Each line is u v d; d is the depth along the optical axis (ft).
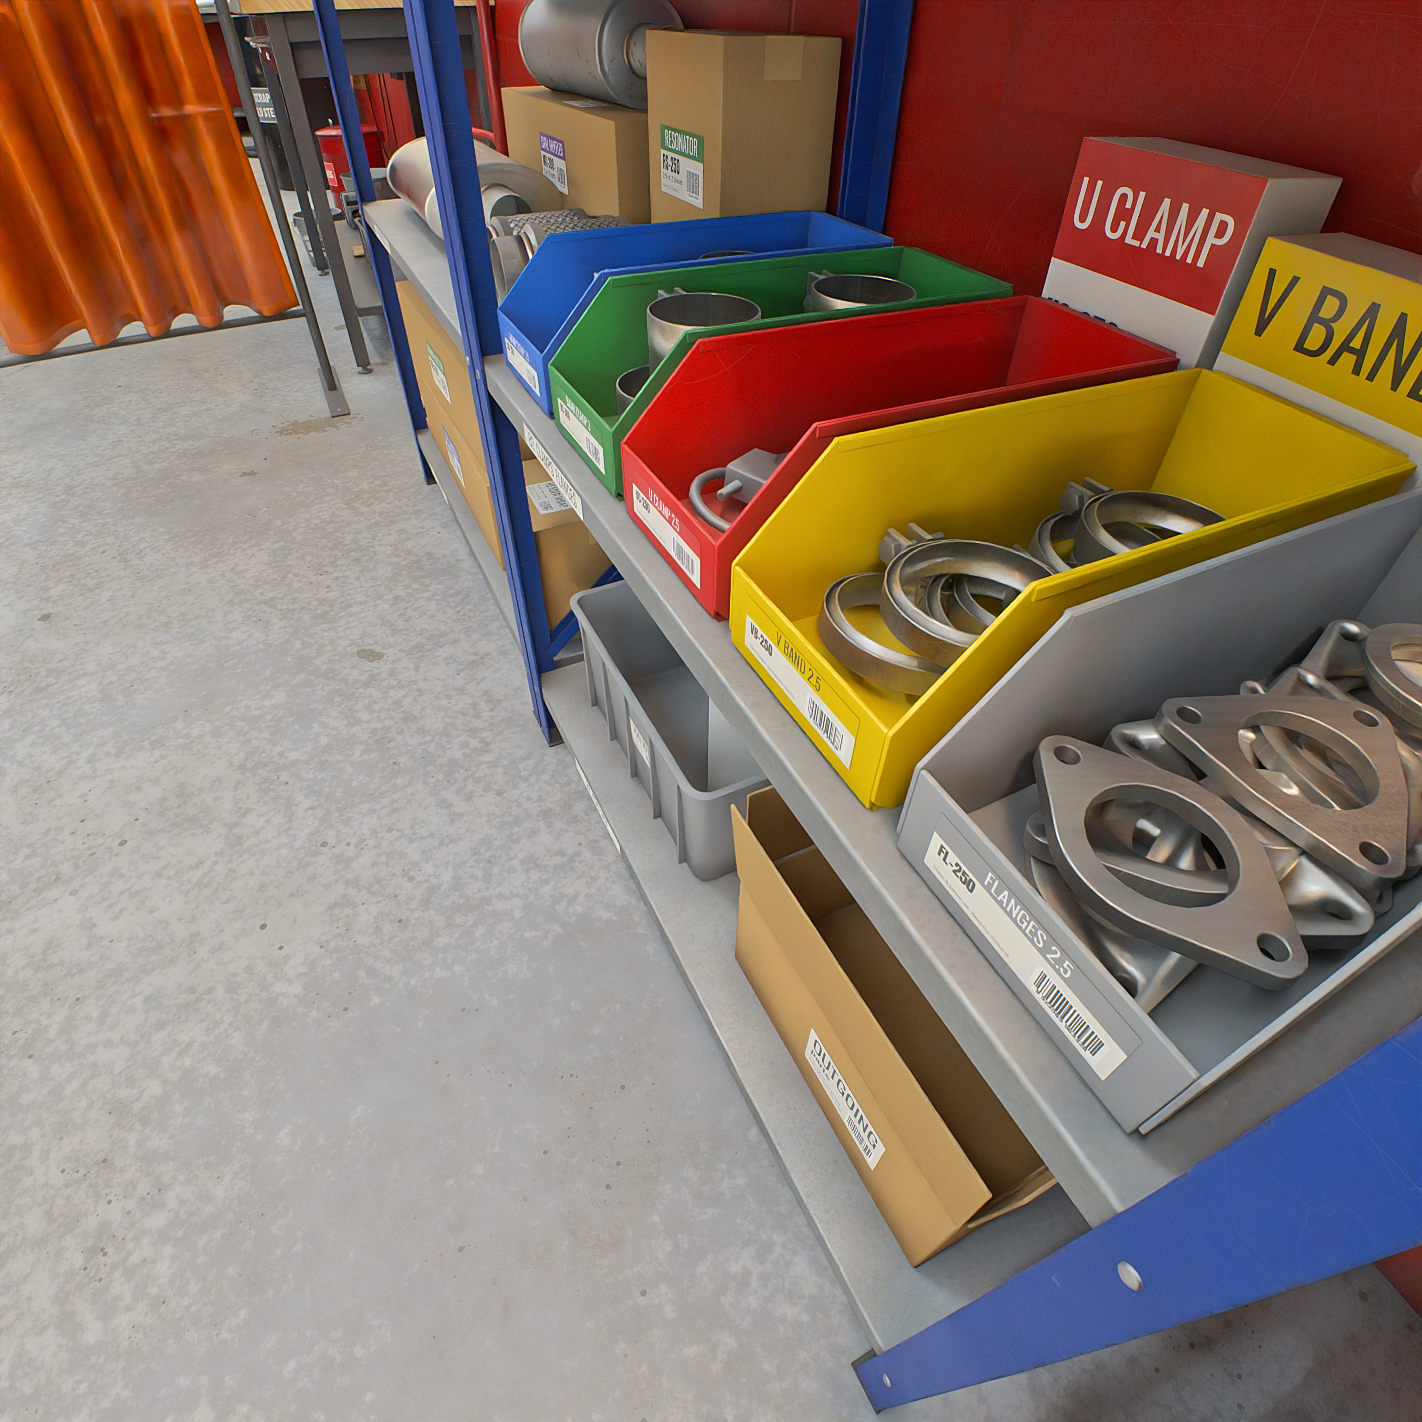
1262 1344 2.173
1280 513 1.207
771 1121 2.284
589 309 2.054
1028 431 1.529
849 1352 2.177
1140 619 1.075
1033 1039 0.978
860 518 1.474
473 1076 2.735
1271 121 1.684
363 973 3.007
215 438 6.415
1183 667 1.256
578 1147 2.575
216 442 6.359
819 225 2.677
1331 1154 0.553
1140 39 1.878
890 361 1.939
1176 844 1.115
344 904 3.228
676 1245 2.373
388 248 3.971
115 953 3.027
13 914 3.134
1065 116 2.138
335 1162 2.513
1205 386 1.656
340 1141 2.561
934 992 1.078
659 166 3.246
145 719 3.989
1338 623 1.411
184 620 4.602
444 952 3.083
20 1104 2.589
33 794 3.605
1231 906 0.919
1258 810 1.056
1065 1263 0.946
